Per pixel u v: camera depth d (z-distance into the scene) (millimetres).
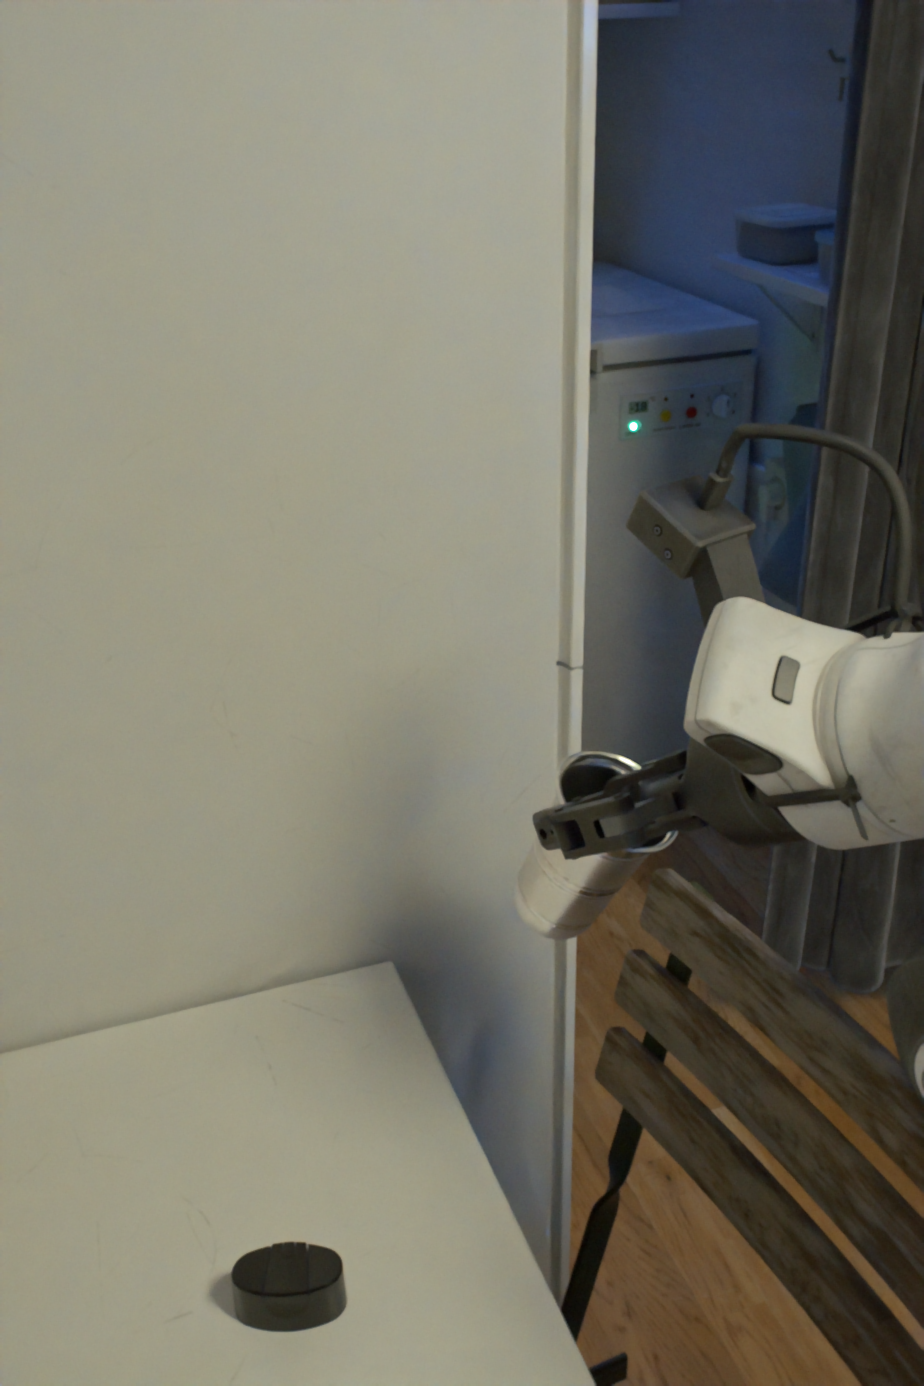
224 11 671
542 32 726
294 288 742
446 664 880
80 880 860
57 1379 679
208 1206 774
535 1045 1060
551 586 880
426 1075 863
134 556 778
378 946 964
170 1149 813
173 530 779
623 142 2371
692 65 2108
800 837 613
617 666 2193
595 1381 958
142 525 772
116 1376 680
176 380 742
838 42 1757
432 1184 784
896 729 531
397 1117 831
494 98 733
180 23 667
